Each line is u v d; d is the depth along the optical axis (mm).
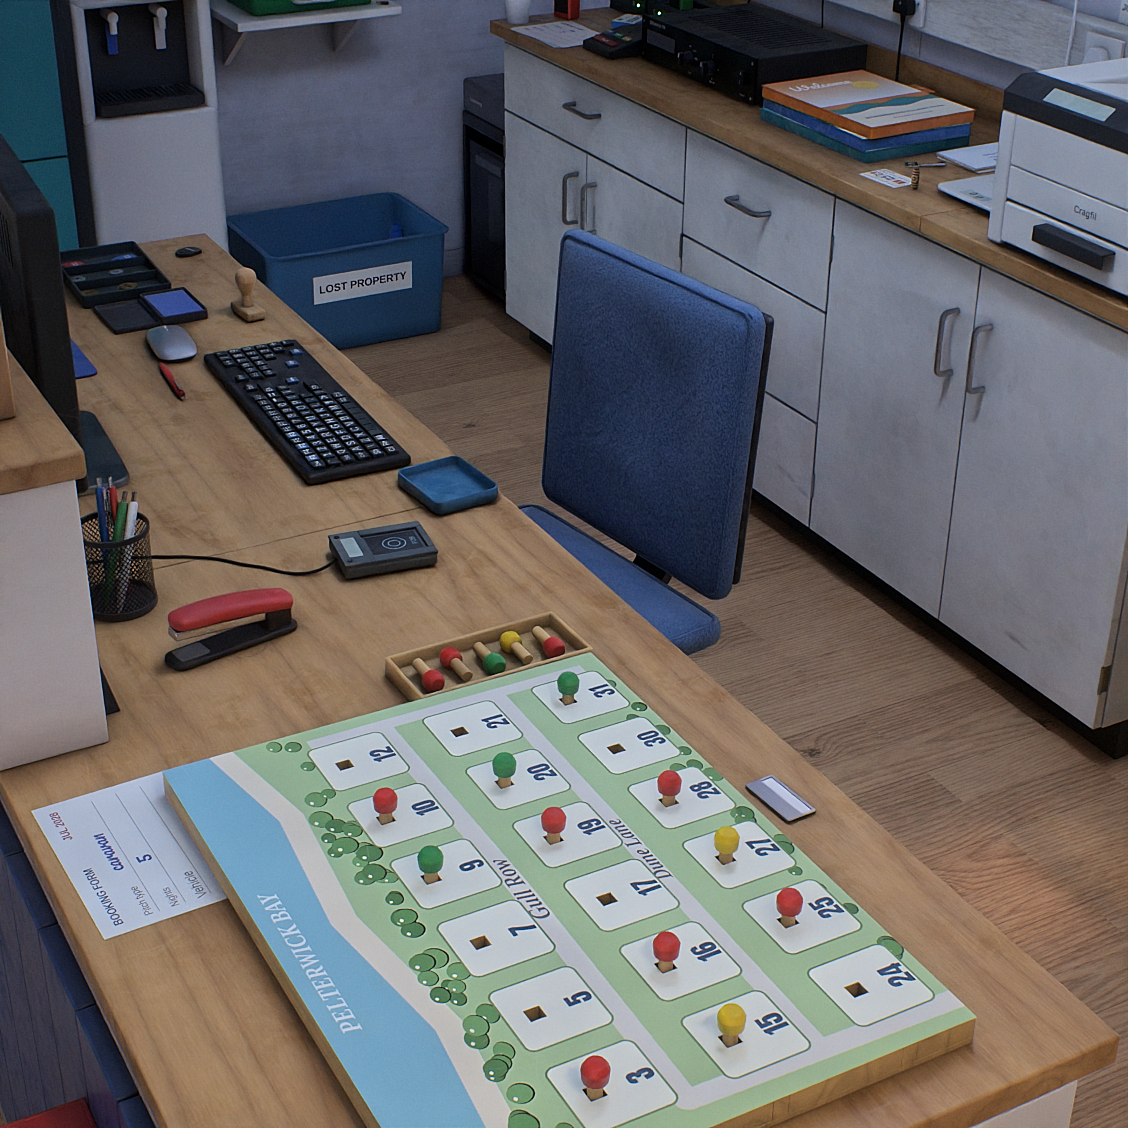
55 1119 1600
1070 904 2802
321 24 4658
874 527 3481
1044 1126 1502
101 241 4258
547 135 4274
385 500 2316
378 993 1496
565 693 1858
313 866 1638
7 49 3883
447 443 4200
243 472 2381
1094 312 2800
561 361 2803
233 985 1543
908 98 3499
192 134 4250
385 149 4887
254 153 4718
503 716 1848
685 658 1996
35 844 1706
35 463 1677
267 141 4721
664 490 2660
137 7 4177
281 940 1551
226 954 1576
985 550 3206
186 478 2365
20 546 1714
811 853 1703
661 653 2005
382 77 4797
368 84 4787
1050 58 3396
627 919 1579
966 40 3583
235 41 4467
